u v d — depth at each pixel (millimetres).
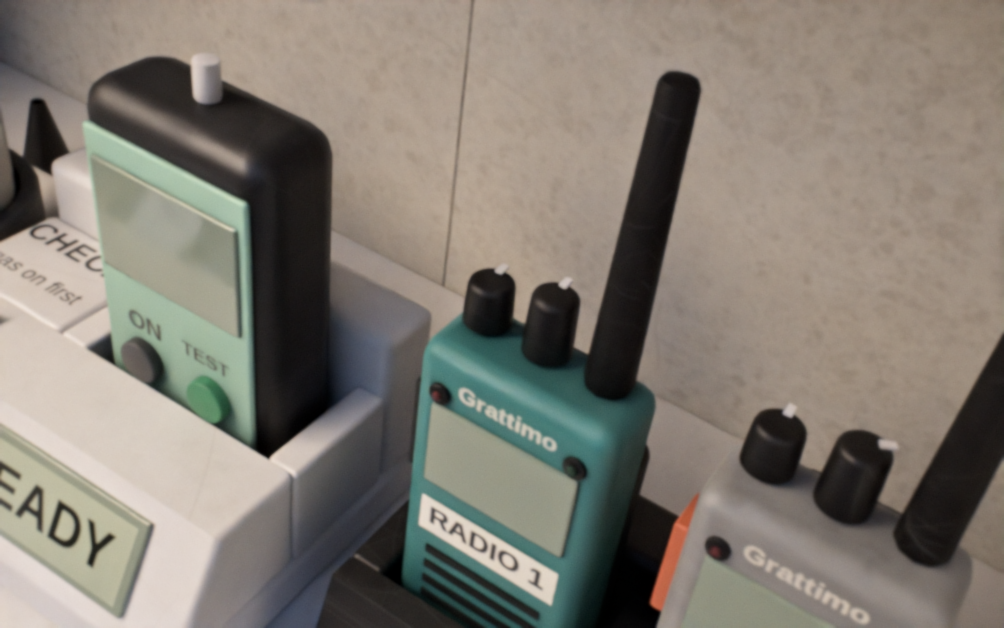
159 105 307
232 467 338
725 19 382
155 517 326
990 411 217
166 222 316
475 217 489
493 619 320
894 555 245
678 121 225
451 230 501
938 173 368
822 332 420
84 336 375
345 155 515
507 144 460
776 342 434
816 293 414
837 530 248
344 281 377
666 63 402
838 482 244
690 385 468
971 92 350
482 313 279
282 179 297
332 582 333
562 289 272
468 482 295
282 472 339
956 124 357
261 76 521
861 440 243
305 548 366
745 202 412
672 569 280
